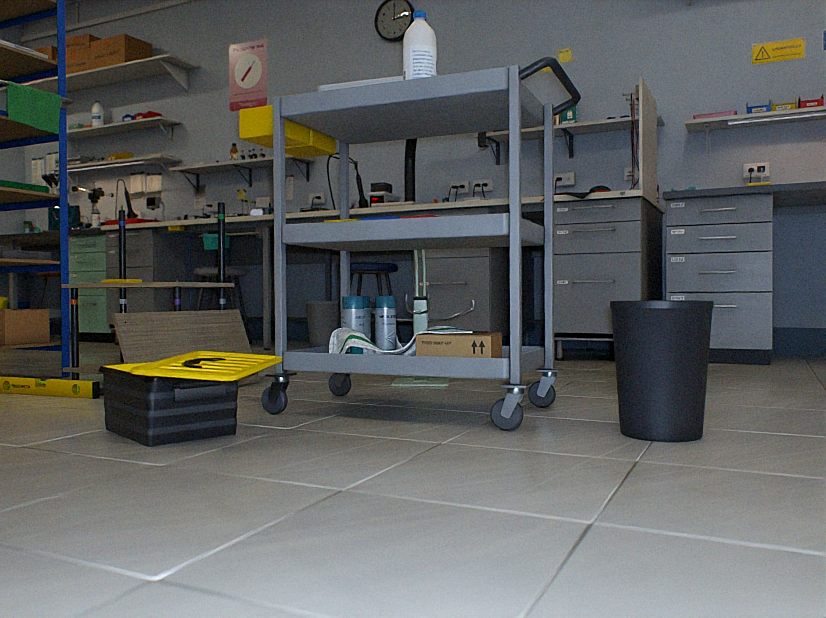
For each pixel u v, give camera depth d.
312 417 1.851
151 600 0.743
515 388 1.630
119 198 5.684
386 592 0.759
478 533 0.944
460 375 1.681
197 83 5.311
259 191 5.078
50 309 6.062
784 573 0.805
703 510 1.038
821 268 3.565
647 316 1.507
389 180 4.620
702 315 1.507
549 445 1.492
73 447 1.499
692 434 1.522
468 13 4.362
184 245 4.708
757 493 1.125
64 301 2.811
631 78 3.949
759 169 3.605
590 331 3.281
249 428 1.707
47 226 6.060
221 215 2.563
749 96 3.693
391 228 1.744
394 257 4.525
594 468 1.292
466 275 3.544
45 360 3.558
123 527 0.977
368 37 4.670
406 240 1.784
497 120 1.926
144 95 5.546
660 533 0.942
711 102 3.773
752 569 0.817
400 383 2.502
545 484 1.185
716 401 2.083
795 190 3.002
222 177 5.223
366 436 1.599
